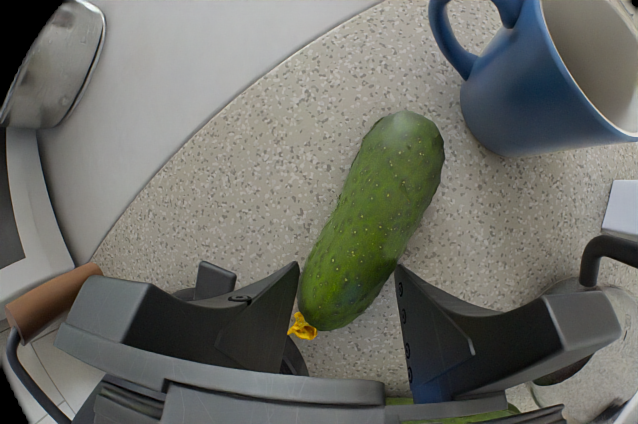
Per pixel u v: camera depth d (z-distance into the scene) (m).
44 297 0.084
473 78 0.120
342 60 0.150
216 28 0.156
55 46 0.098
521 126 0.101
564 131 0.080
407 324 0.120
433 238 0.165
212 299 0.077
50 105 0.137
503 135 0.120
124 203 0.186
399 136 0.113
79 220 0.194
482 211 0.160
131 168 0.180
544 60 0.063
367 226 0.120
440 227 0.164
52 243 0.170
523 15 0.063
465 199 0.159
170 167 0.170
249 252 0.176
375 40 0.146
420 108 0.152
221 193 0.171
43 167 0.190
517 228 0.160
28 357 0.124
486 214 0.160
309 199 0.167
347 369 0.187
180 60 0.162
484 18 0.135
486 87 0.108
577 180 0.150
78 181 0.187
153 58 0.162
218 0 0.151
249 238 0.174
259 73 0.161
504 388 0.064
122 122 0.174
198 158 0.168
